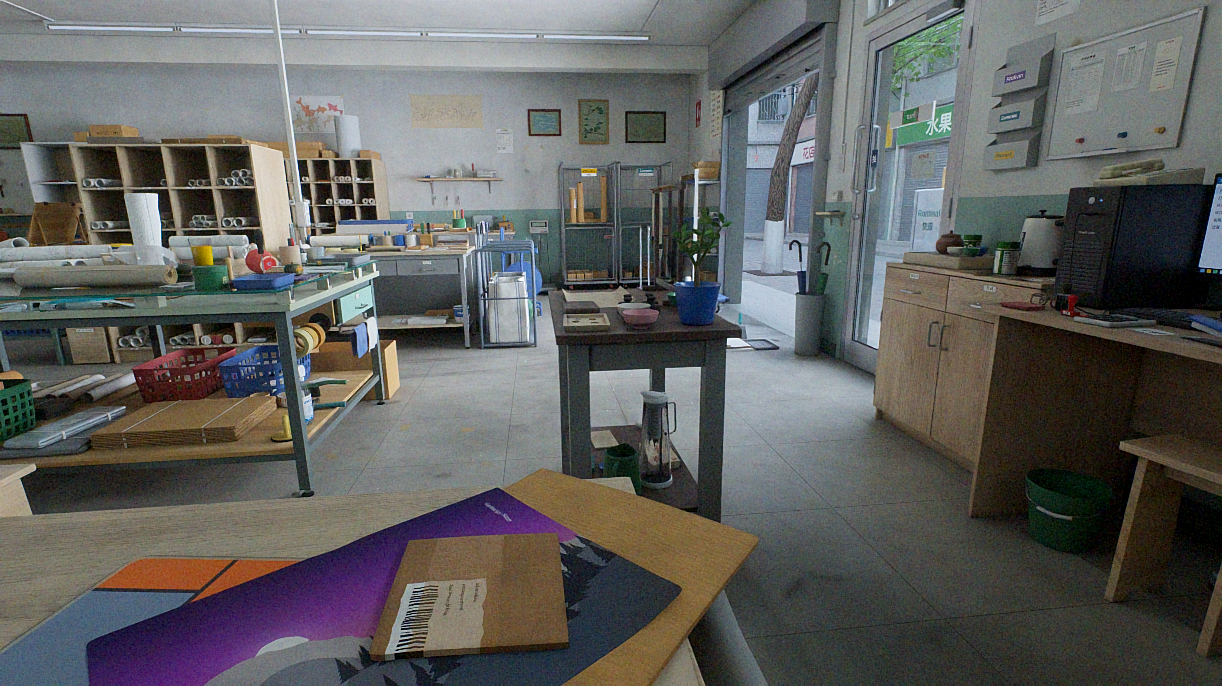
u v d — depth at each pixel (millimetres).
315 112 7365
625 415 3112
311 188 7011
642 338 1479
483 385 3690
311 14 5652
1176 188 1682
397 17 5773
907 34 3302
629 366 1540
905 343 2707
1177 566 1751
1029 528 1924
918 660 1402
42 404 2619
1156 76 1990
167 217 4305
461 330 5335
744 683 344
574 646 329
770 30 4573
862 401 3282
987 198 2763
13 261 2464
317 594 371
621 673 310
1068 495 1939
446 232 5106
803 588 1674
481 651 322
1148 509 1548
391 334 5270
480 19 5868
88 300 2158
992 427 1969
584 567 402
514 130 7686
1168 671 1359
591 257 8179
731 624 394
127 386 3066
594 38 6311
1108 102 2160
